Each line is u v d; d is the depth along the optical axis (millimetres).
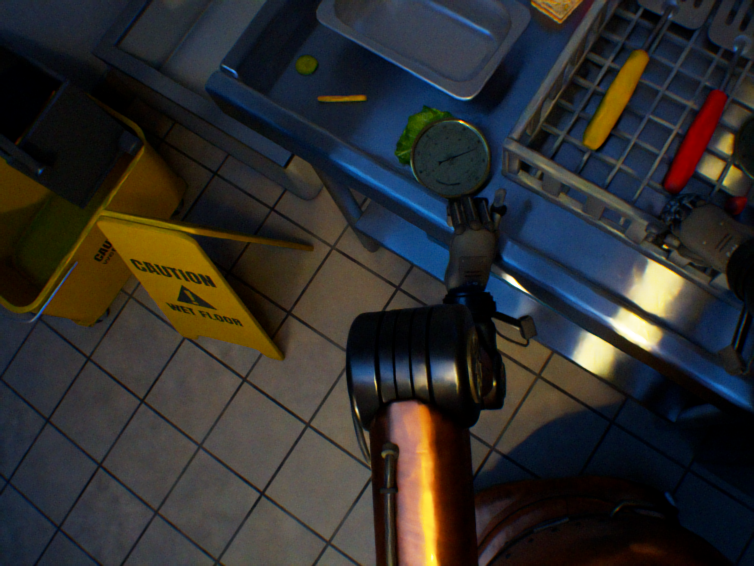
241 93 981
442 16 1016
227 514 1769
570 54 869
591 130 906
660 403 1401
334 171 970
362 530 1708
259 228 1933
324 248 1889
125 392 1887
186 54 2043
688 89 937
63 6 1709
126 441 1855
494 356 815
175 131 2046
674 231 732
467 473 522
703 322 865
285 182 1845
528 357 1740
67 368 1931
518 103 971
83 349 1936
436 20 1016
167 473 1818
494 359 811
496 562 818
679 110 932
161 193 1779
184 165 2015
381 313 550
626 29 971
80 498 1839
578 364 1448
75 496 1843
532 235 926
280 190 1948
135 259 1465
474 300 816
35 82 1622
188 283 1505
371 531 1704
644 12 972
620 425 1668
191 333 1840
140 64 1796
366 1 1035
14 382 1948
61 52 1785
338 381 1802
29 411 1920
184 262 1402
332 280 1865
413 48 1012
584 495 1207
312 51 1042
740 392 788
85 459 1862
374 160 927
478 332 815
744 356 848
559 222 924
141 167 1639
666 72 947
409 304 1818
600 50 970
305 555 1715
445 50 1003
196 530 1771
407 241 1564
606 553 682
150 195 1739
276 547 1731
